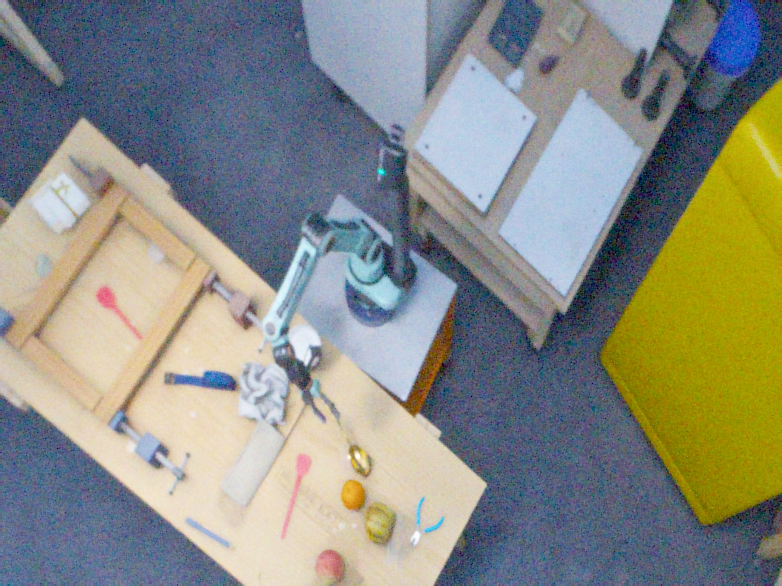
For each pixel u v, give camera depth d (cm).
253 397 183.3
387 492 192.8
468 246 261.2
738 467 246.8
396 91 240.3
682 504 293.6
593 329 291.6
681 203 306.4
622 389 287.1
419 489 194.8
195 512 181.2
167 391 182.3
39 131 250.2
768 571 299.9
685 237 203.9
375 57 233.5
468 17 236.6
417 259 216.5
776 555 287.2
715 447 252.2
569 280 230.0
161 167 258.5
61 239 179.9
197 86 264.1
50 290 172.9
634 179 240.7
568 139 234.5
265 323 159.7
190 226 187.3
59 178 175.8
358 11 221.2
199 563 249.4
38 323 172.2
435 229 258.9
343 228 163.8
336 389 192.2
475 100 226.3
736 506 262.5
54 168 181.0
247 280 189.4
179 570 247.7
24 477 239.3
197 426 183.2
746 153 169.1
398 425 195.1
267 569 184.0
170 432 181.6
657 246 301.8
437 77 237.1
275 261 264.8
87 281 180.4
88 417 177.6
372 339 211.2
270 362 188.8
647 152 242.8
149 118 259.1
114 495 245.1
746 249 186.2
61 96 252.9
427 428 198.7
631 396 284.2
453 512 196.4
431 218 258.9
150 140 258.5
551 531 279.7
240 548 182.9
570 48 239.7
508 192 229.9
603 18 241.4
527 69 235.4
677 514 292.7
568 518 281.8
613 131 238.6
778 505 303.8
